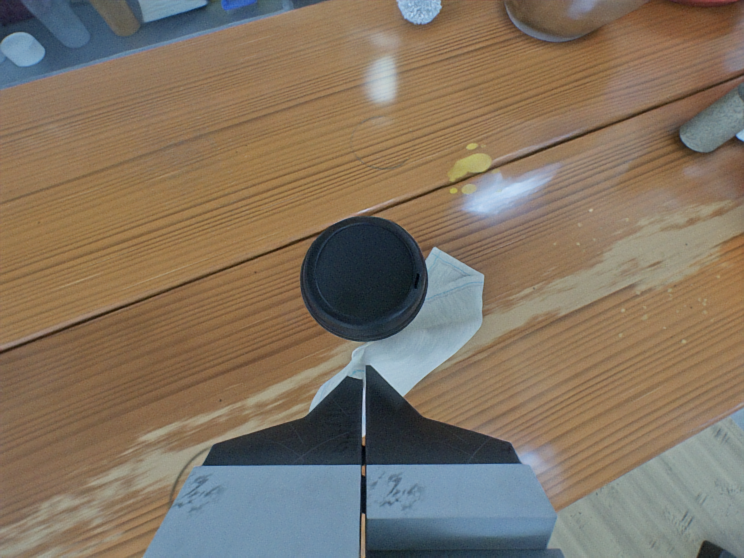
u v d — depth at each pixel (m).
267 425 0.222
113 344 0.237
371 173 0.286
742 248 0.270
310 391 0.230
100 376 0.230
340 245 0.151
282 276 0.255
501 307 0.251
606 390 0.233
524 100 0.314
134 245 0.261
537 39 0.339
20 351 0.234
